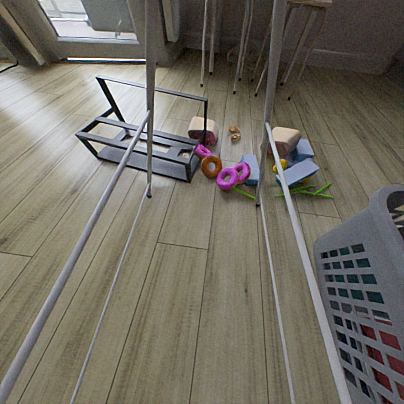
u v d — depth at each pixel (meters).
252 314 0.387
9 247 0.427
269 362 0.341
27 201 0.507
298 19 1.336
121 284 0.400
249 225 0.523
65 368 0.313
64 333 0.341
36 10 0.929
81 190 0.547
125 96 0.938
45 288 0.383
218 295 0.404
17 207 0.493
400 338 0.229
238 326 0.372
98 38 1.104
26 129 0.702
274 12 0.148
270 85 0.202
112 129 0.751
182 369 0.325
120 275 0.411
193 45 1.570
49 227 0.466
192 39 1.530
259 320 0.381
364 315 0.351
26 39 0.933
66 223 0.477
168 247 0.461
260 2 1.280
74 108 0.824
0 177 0.550
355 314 0.308
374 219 0.281
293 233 0.519
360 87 1.347
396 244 0.240
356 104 1.141
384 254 0.269
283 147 0.612
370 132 0.931
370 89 1.339
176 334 0.355
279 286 0.427
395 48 1.417
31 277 0.393
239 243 0.485
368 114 1.065
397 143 0.887
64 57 1.132
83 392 0.297
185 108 0.915
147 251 0.450
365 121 1.005
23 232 0.452
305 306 0.405
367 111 1.090
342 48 1.462
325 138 0.856
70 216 0.491
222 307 0.390
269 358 0.345
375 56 1.482
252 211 0.555
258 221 0.534
